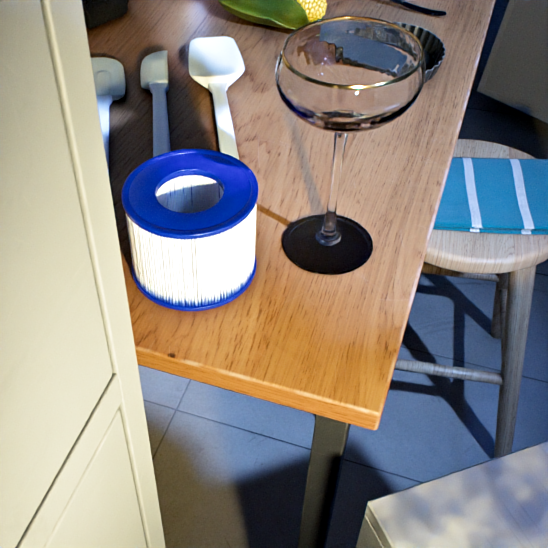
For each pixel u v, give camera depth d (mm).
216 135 759
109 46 893
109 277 295
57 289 256
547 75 1829
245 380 560
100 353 306
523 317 1131
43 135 222
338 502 1314
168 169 598
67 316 268
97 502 348
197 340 585
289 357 567
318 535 724
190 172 598
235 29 896
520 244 1047
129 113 797
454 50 828
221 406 1466
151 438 1430
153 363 591
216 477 1365
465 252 1045
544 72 1832
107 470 350
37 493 283
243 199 566
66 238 253
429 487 513
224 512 1318
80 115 240
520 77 1883
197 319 599
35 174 223
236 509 1320
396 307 591
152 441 1426
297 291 611
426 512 502
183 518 1317
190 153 609
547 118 1868
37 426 268
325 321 587
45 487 288
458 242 1060
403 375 1480
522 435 1372
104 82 822
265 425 1429
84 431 313
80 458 315
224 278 587
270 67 835
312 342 575
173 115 788
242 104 792
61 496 306
